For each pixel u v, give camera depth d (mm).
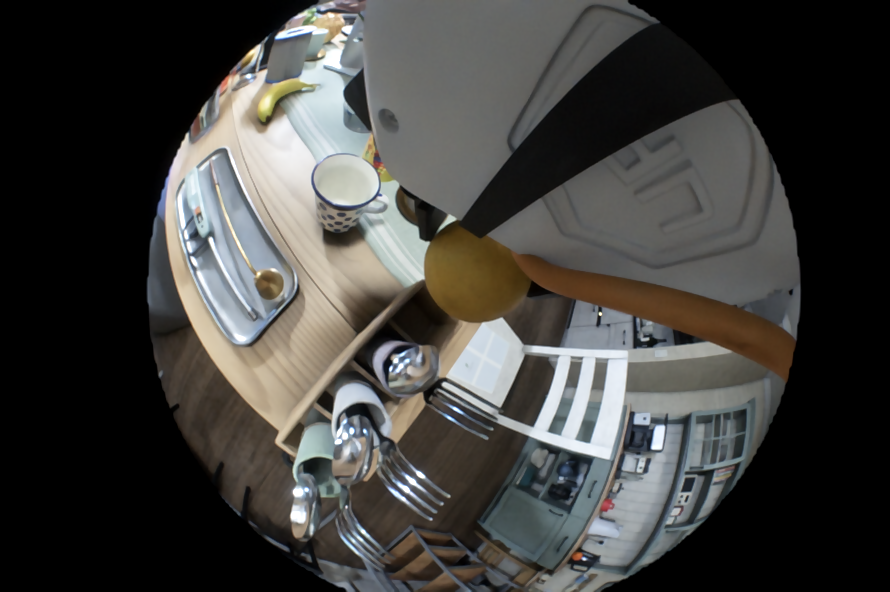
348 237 235
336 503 444
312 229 200
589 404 1348
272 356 143
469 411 1145
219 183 84
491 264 88
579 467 1171
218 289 98
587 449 400
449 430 1019
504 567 498
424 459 862
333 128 216
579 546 406
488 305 96
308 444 86
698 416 631
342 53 161
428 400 117
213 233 87
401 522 599
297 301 178
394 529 546
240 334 115
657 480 580
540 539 558
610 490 676
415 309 280
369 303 243
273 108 123
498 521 833
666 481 509
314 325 189
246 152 111
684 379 938
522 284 100
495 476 1152
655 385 1197
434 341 247
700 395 815
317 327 191
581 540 405
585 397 556
